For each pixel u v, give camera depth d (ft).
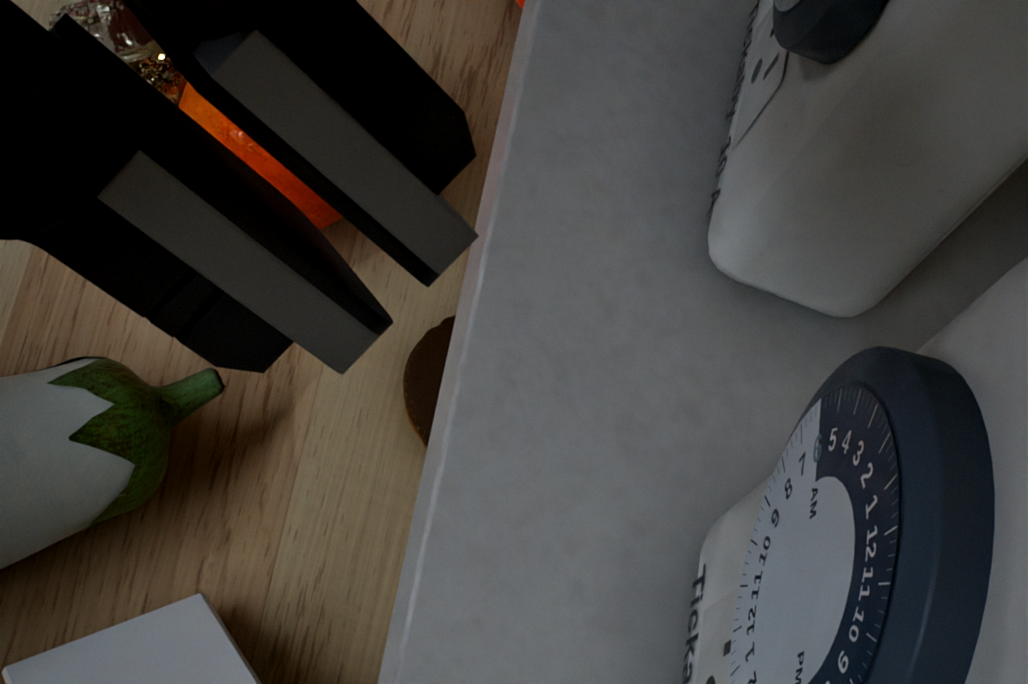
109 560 1.697
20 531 1.544
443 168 0.482
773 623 0.682
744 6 1.096
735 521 0.860
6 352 1.756
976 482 0.577
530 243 0.982
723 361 0.984
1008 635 0.543
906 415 0.607
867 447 0.629
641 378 0.966
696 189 1.027
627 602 0.909
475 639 0.879
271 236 0.444
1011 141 0.796
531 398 0.943
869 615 0.587
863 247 0.917
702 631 0.864
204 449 1.772
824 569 0.642
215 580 1.718
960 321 0.646
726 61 1.073
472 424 0.928
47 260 1.810
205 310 0.466
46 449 1.550
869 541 0.604
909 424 0.602
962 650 0.560
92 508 1.598
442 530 0.899
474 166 1.994
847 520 0.631
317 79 0.437
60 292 1.799
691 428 0.961
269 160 1.703
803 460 0.695
